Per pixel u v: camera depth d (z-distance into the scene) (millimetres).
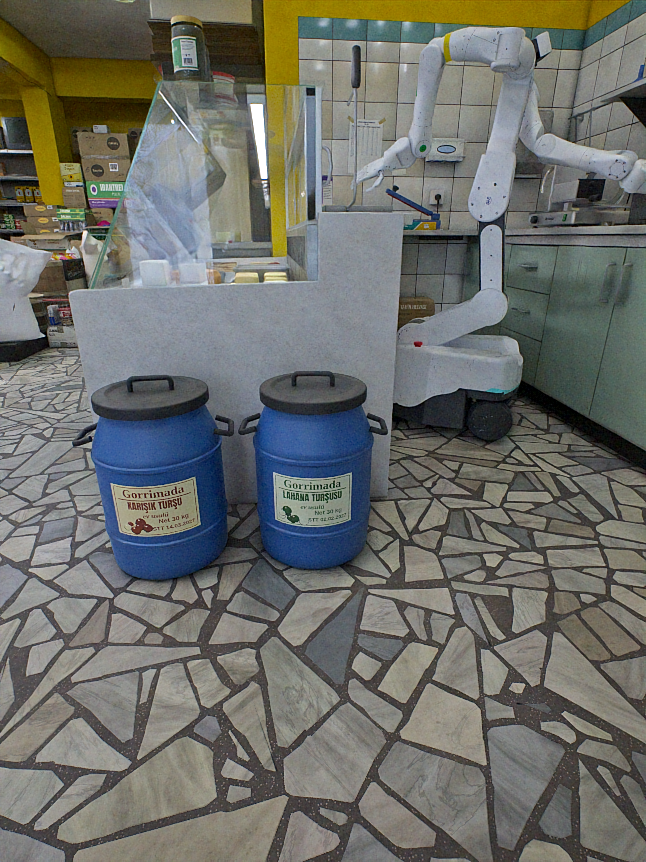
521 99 1750
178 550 1194
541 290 2354
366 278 1352
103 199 6291
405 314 3127
